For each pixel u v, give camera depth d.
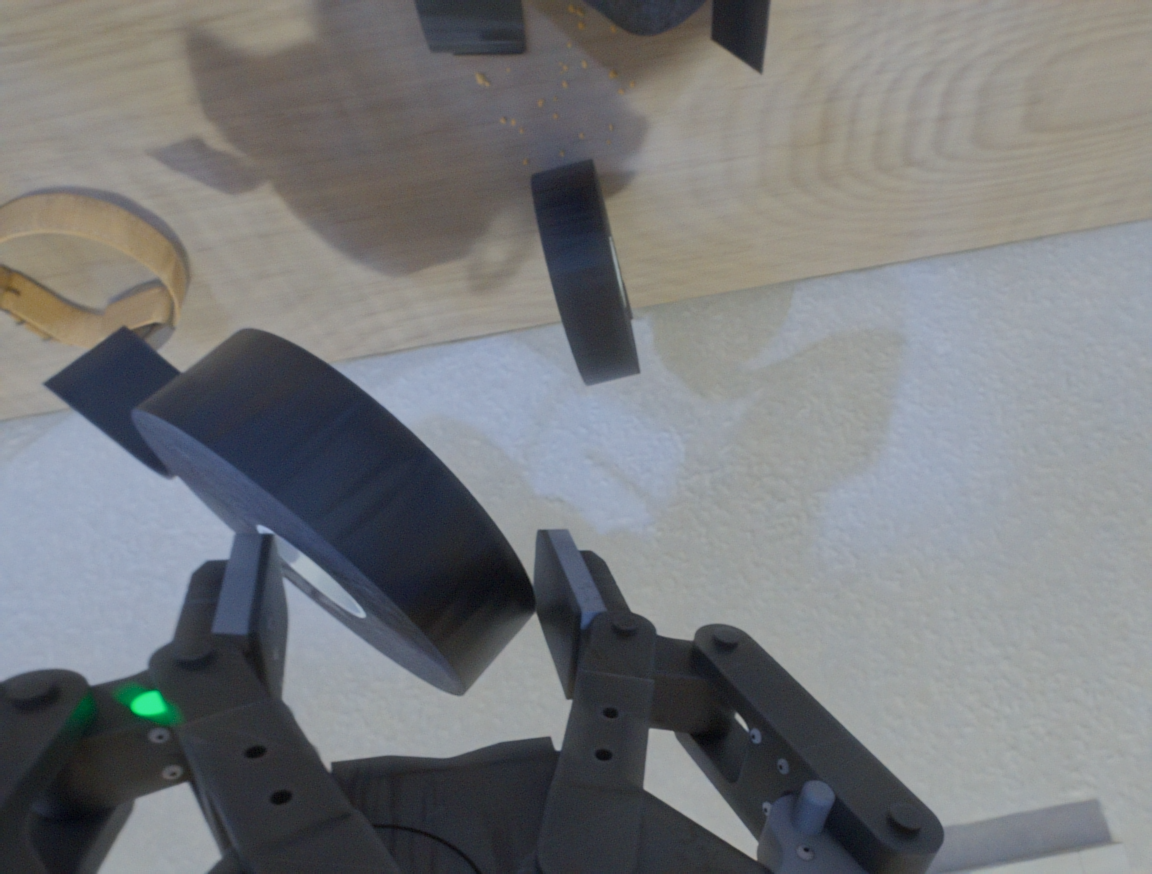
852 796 0.109
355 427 0.126
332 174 0.294
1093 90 0.321
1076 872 0.331
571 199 0.277
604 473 0.393
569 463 0.395
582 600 0.142
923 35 0.283
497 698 0.368
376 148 0.287
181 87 0.253
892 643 0.370
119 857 0.354
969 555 0.379
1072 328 0.407
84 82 0.246
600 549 0.384
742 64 0.281
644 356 0.408
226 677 0.108
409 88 0.267
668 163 0.317
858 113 0.311
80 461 0.401
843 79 0.295
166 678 0.106
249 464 0.120
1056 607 0.372
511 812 0.098
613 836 0.087
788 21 0.269
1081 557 0.378
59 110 0.253
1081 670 0.365
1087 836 0.347
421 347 0.412
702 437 0.397
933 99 0.311
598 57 0.269
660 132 0.303
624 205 0.334
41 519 0.394
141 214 0.295
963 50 0.292
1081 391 0.398
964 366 0.403
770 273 0.395
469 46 0.189
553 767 0.106
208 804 0.097
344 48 0.250
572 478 0.393
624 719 0.107
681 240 0.361
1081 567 0.377
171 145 0.271
